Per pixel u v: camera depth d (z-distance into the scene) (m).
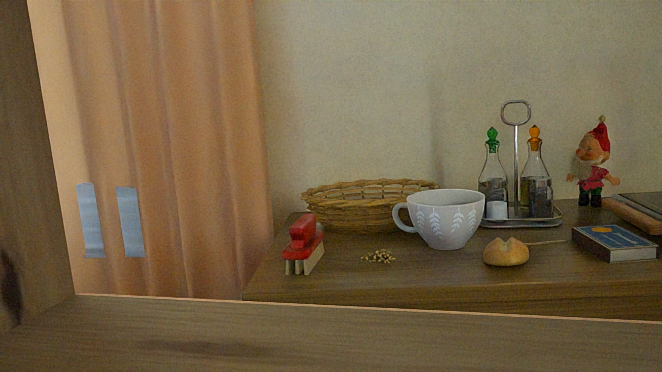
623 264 0.758
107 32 1.004
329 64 1.134
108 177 1.020
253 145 1.017
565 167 1.141
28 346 0.203
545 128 1.129
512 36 1.099
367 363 0.175
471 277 0.748
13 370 0.186
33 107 0.231
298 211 1.198
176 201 1.005
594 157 1.026
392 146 1.157
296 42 1.130
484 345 0.181
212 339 0.199
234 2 0.963
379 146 1.159
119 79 1.009
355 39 1.121
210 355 0.187
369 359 0.178
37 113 0.233
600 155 1.023
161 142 1.039
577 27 1.087
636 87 1.101
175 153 0.985
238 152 0.993
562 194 1.152
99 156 1.007
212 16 0.940
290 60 1.137
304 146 1.170
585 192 1.067
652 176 1.133
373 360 0.177
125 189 1.030
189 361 0.184
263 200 1.040
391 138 1.154
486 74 1.116
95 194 1.038
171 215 1.065
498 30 1.098
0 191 0.215
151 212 1.027
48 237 0.238
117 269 1.048
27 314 0.227
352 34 1.119
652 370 0.161
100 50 0.996
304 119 1.159
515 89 1.118
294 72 1.142
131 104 0.980
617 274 0.725
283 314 0.216
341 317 0.210
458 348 0.181
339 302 0.740
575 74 1.104
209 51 0.980
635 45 1.086
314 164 1.176
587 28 1.086
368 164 1.168
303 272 0.811
